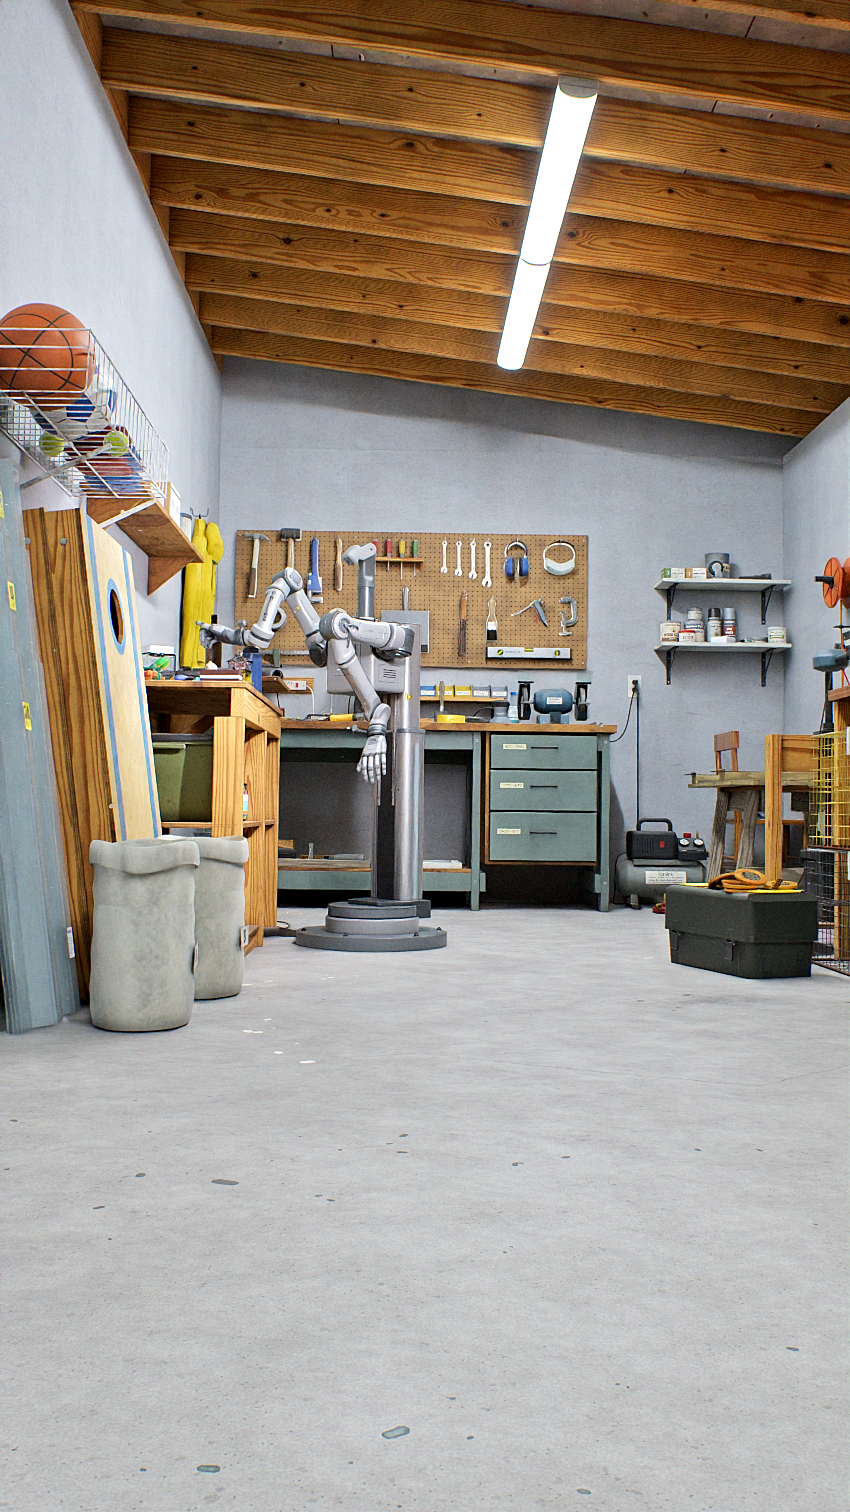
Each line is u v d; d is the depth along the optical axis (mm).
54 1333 1171
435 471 6873
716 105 4028
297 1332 1184
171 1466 935
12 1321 1196
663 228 4879
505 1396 1058
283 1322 1207
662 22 3650
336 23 3641
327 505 6854
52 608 3169
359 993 3378
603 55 3651
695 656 6853
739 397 6097
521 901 6777
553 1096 2187
